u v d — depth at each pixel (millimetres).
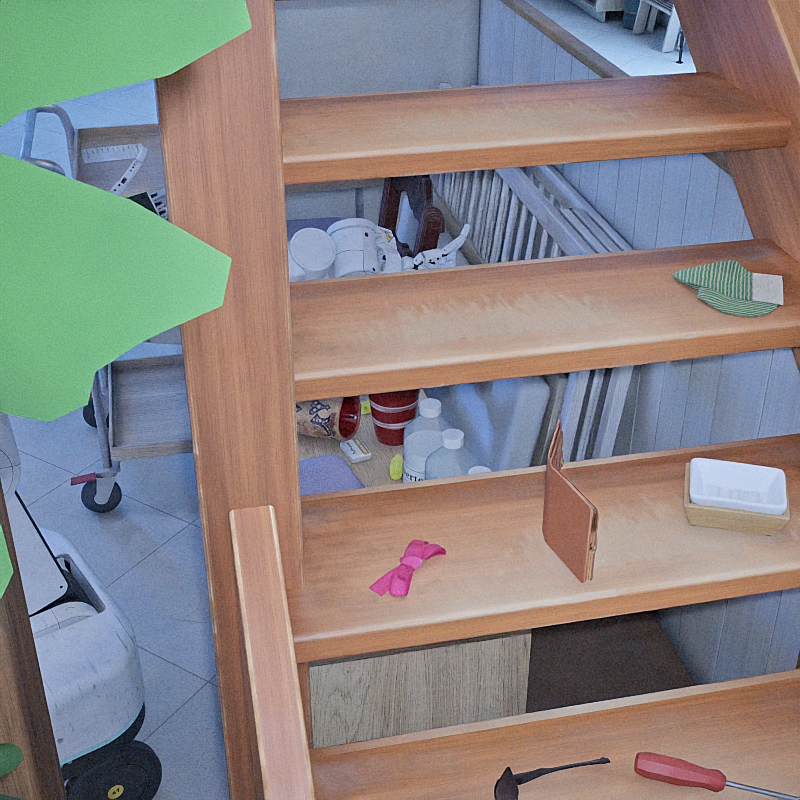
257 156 1092
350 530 1451
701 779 1321
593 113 1703
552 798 1324
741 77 1798
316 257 1906
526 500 1504
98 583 2184
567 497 1351
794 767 1362
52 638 2053
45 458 3221
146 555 2857
